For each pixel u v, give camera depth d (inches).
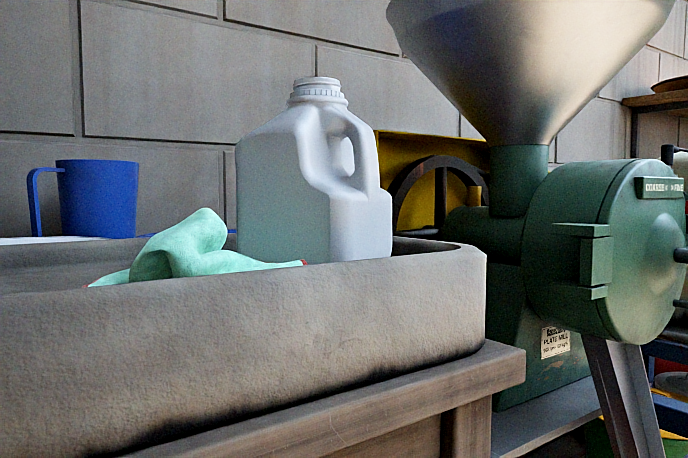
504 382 16.79
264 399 12.18
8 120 30.70
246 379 11.87
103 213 28.56
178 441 11.04
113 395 10.16
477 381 15.97
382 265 14.26
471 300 16.41
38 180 31.80
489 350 17.33
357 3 45.22
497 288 29.15
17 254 18.05
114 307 10.08
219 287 11.39
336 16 44.00
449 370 15.40
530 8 23.89
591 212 23.24
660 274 23.77
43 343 9.39
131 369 10.34
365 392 13.72
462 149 39.80
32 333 9.28
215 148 38.59
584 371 31.62
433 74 30.14
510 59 25.93
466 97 29.13
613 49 25.85
